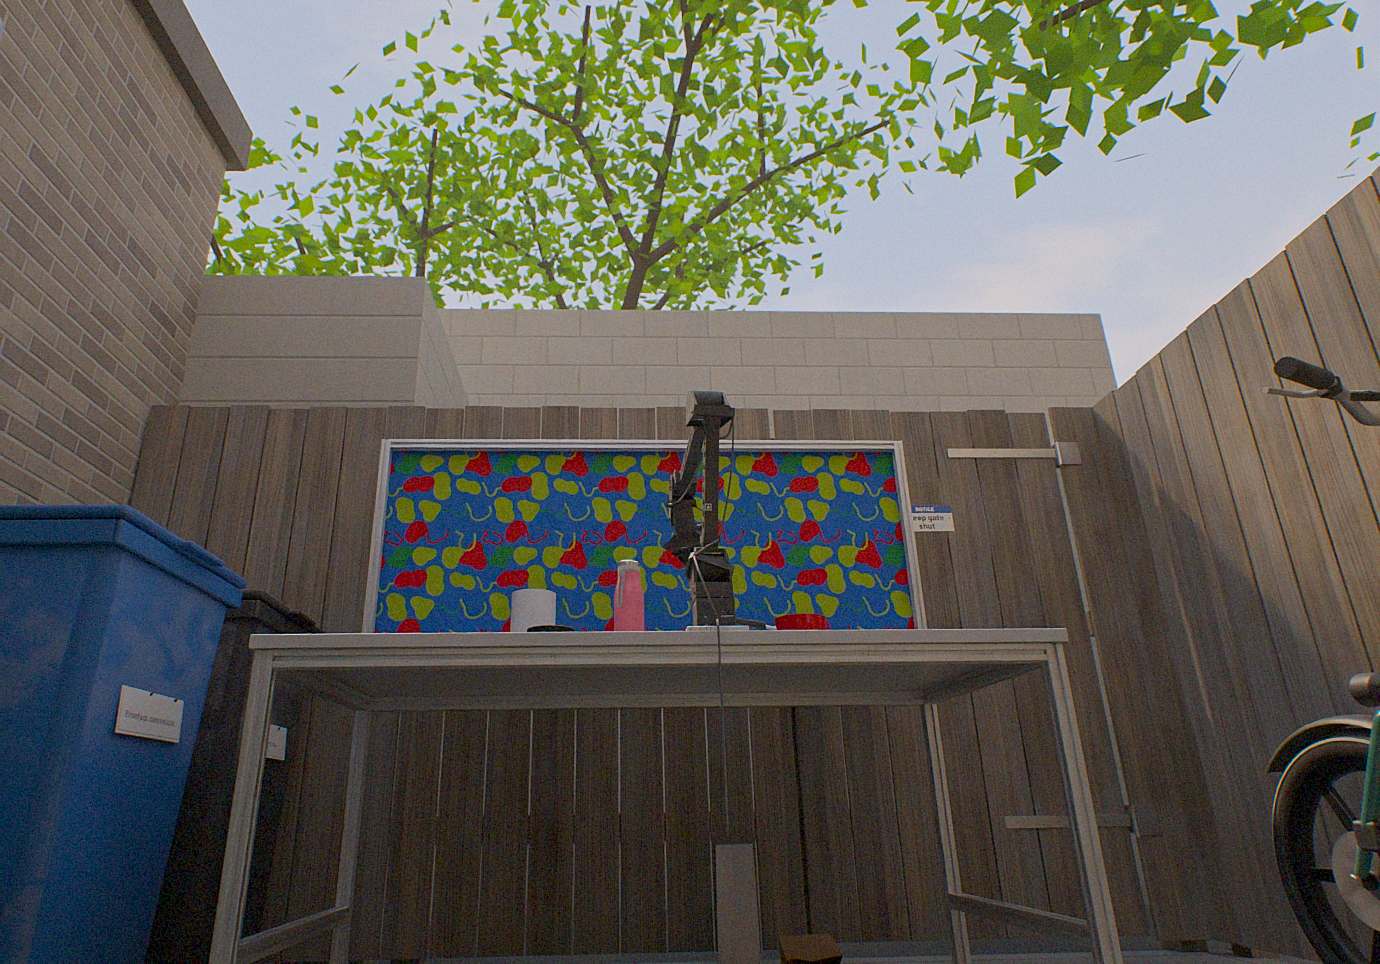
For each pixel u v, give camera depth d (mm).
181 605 1911
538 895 2647
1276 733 2413
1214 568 2659
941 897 2689
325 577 2979
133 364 3089
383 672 2057
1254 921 2498
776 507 2777
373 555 2633
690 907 2652
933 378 5298
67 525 1648
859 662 1799
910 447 3244
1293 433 2349
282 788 2554
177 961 2019
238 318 3561
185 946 2033
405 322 3584
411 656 1767
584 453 2816
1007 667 2017
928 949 2844
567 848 2698
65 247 2704
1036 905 2691
